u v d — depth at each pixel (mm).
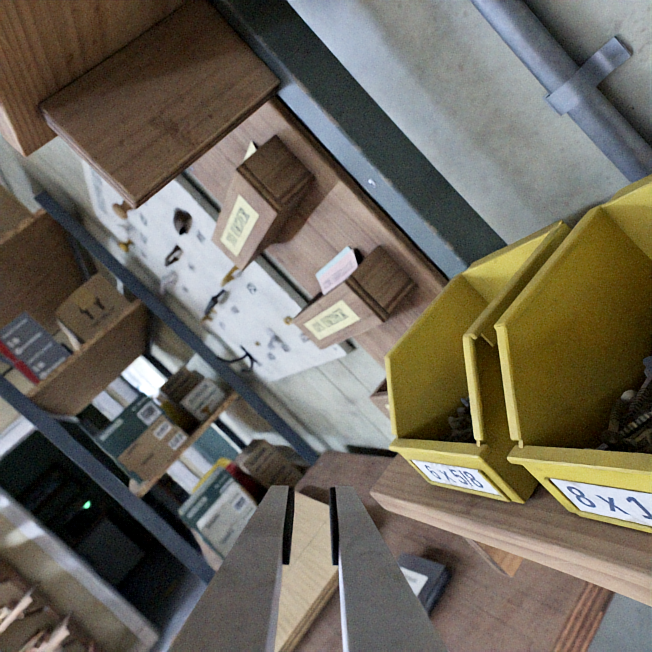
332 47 458
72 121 357
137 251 1374
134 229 1237
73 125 357
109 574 8045
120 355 2067
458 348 374
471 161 442
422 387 361
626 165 338
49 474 8646
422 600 657
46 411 1730
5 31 293
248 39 402
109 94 367
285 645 832
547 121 374
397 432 351
